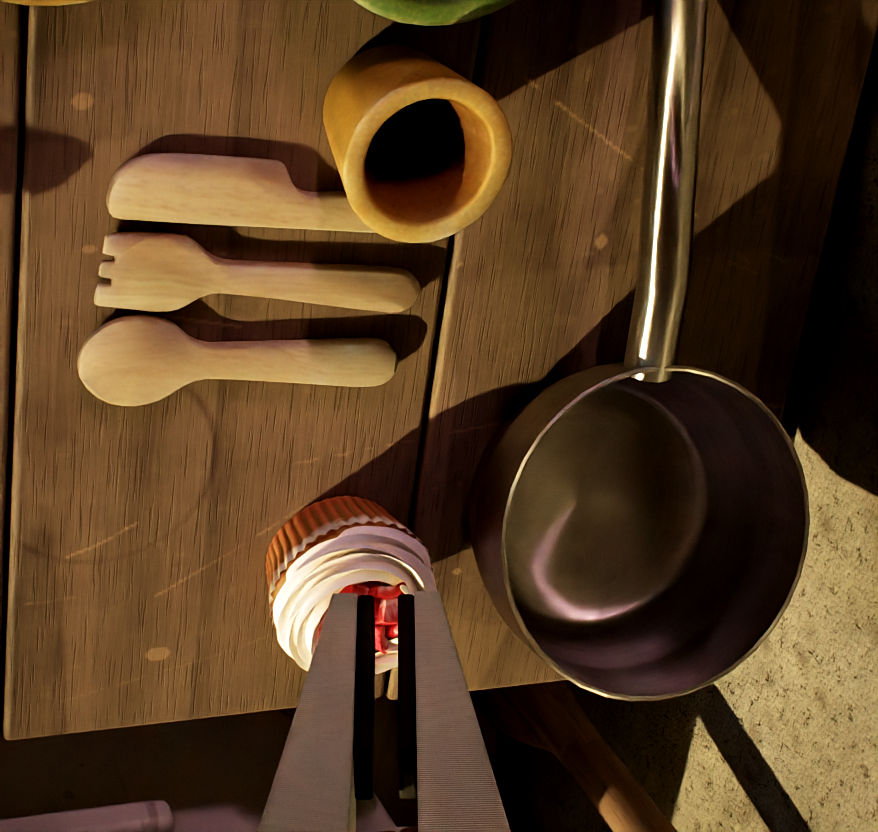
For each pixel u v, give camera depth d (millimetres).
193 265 760
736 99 807
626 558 874
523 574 857
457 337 822
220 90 736
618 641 855
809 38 804
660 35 754
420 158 751
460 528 871
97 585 827
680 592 868
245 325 788
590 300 833
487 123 717
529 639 787
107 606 833
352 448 833
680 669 829
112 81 721
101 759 993
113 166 738
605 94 787
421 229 729
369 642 252
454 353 825
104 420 789
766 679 953
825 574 900
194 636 855
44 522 804
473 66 764
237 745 1014
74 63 714
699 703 1016
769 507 842
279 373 795
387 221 723
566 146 793
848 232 866
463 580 886
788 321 871
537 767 1207
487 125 718
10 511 800
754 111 813
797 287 864
